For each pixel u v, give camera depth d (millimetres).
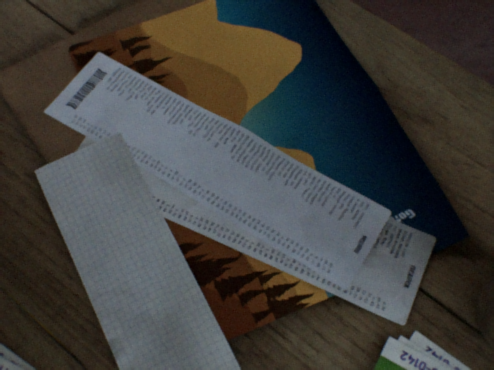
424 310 422
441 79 510
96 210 447
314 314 420
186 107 487
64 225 445
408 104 498
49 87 497
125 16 530
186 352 402
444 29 1474
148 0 537
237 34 521
